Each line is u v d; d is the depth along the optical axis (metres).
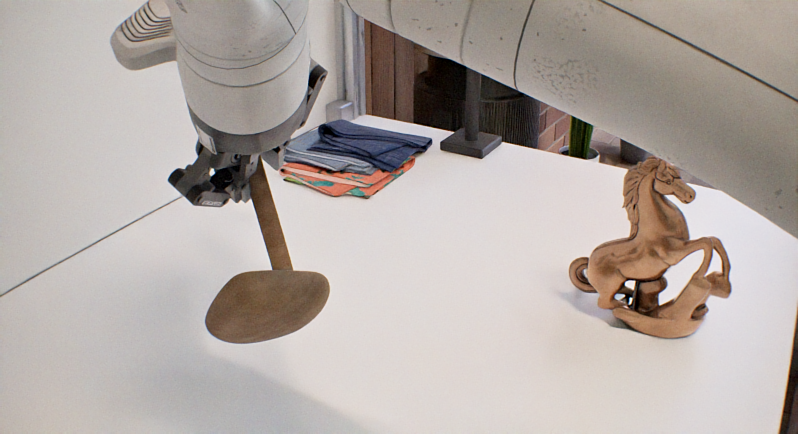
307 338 0.563
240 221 0.739
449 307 0.604
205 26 0.302
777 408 0.481
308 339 0.562
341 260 0.671
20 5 0.555
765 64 0.180
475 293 0.623
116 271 0.647
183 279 0.638
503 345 0.557
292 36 0.341
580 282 0.594
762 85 0.181
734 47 0.183
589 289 0.593
